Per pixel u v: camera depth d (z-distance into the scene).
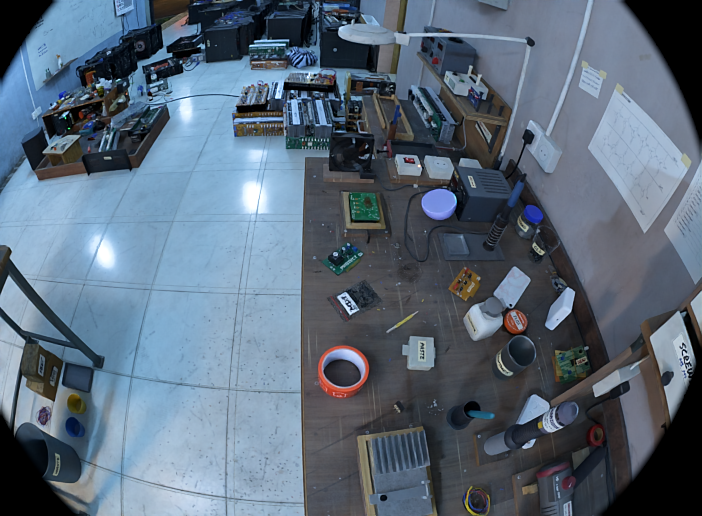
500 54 1.123
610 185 0.653
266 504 1.024
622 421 0.499
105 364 1.307
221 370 1.394
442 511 0.466
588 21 0.571
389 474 0.485
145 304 1.560
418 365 0.647
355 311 0.749
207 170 2.282
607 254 0.676
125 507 0.868
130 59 3.622
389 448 0.518
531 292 0.815
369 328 0.729
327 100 2.607
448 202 0.917
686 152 0.370
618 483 0.417
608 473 0.458
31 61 2.117
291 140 2.434
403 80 2.618
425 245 0.896
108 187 2.128
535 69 0.914
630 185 0.575
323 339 0.704
